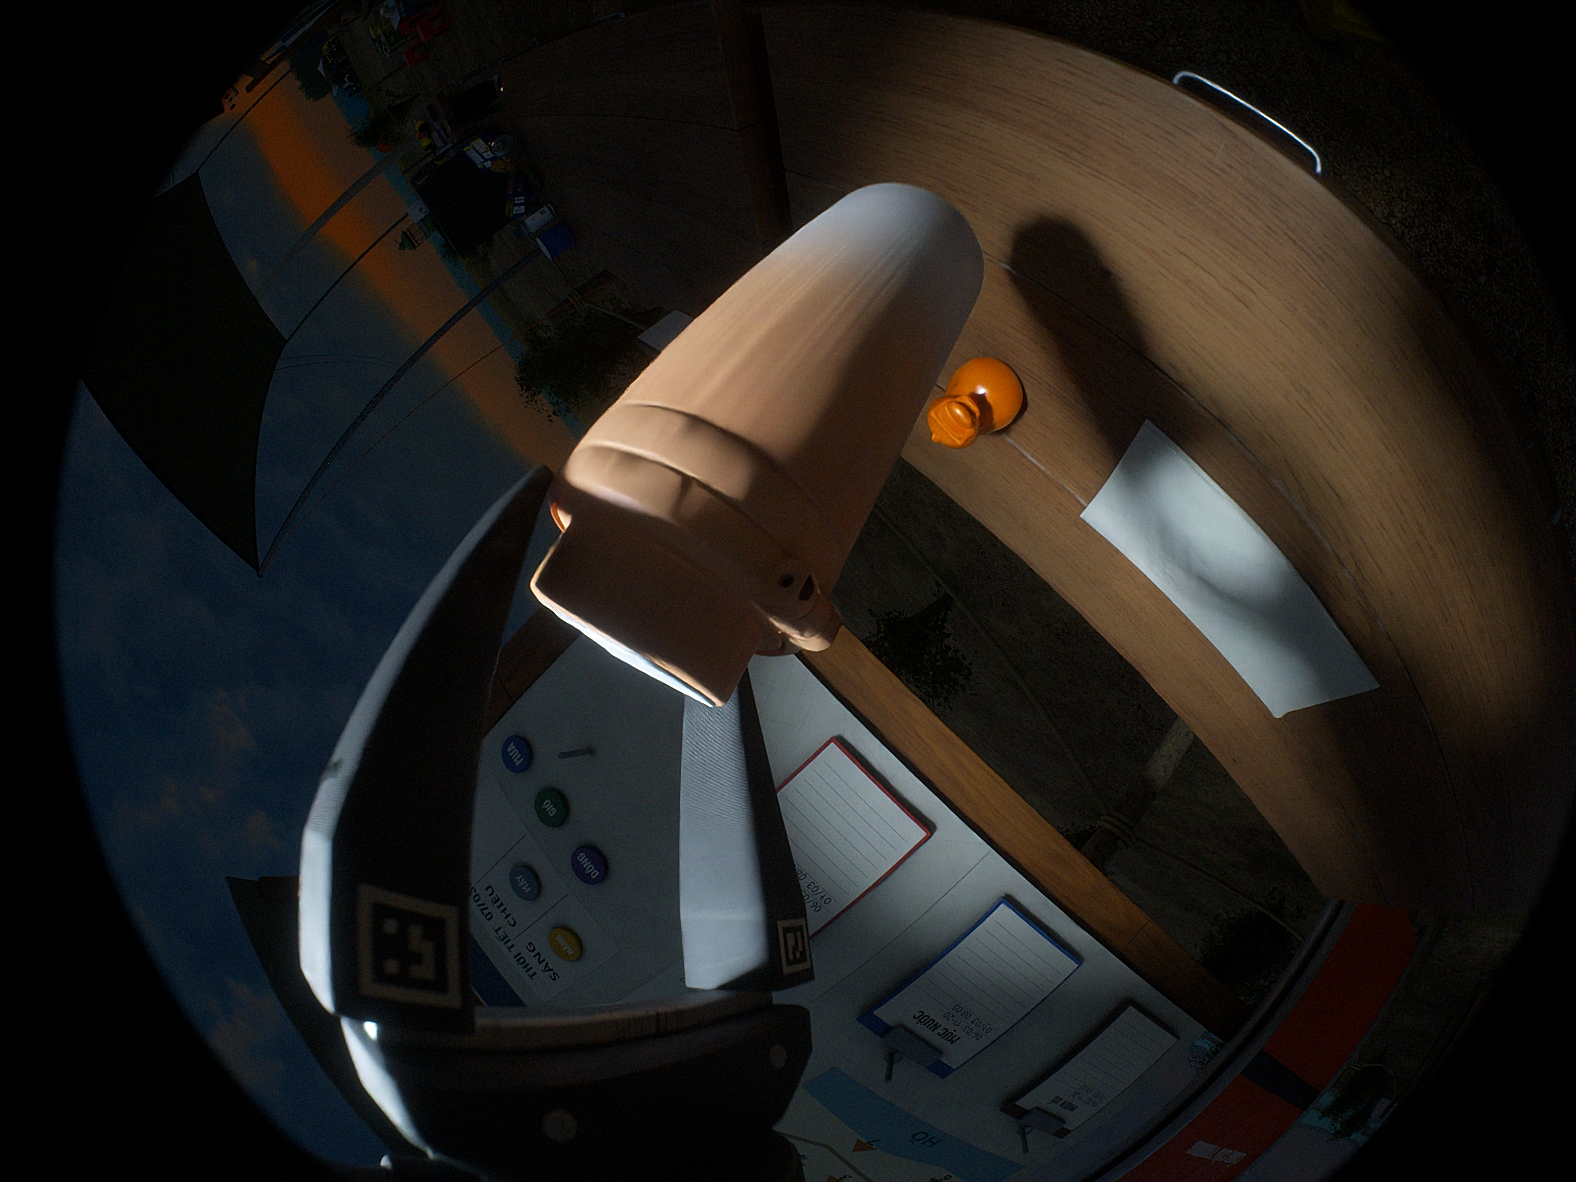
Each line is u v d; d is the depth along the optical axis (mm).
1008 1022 418
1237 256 159
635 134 449
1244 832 1907
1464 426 78
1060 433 395
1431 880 149
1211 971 1741
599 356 3049
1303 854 408
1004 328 354
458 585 61
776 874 107
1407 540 150
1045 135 188
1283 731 357
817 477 99
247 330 965
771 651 128
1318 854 373
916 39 172
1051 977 435
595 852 526
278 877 327
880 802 528
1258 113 113
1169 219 176
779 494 92
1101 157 176
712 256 608
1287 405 194
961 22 144
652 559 88
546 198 895
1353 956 284
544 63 370
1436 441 102
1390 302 90
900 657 2742
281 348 1445
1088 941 459
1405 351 97
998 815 542
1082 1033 407
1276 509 247
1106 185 190
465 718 54
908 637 2951
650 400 93
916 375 126
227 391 786
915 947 481
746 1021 75
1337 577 222
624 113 416
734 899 100
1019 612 2589
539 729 591
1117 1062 365
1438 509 117
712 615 93
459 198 934
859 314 110
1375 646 207
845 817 525
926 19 153
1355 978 259
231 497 796
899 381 118
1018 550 604
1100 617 549
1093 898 492
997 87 177
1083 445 382
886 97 231
